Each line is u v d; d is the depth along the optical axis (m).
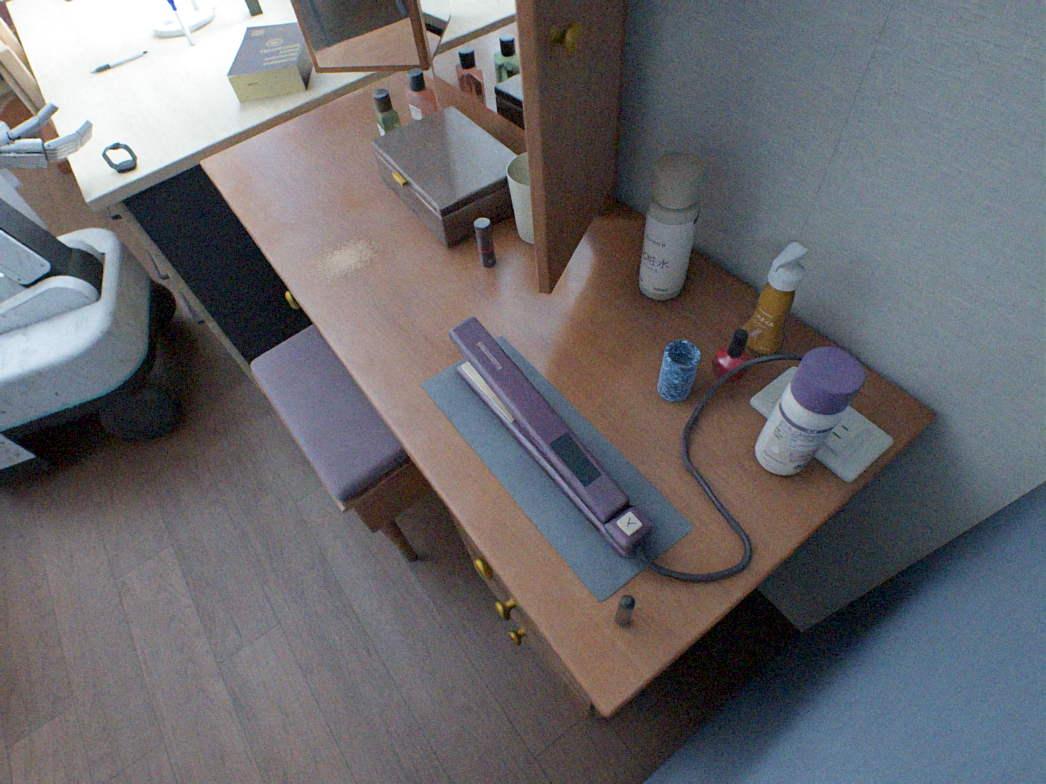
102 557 1.353
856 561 0.798
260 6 1.337
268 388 1.036
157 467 1.488
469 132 0.786
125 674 1.189
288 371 1.052
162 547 1.353
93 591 1.305
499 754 1.042
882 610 0.603
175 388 1.640
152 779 1.070
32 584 1.330
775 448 0.492
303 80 1.080
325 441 0.955
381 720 1.094
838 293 0.578
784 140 0.532
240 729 1.108
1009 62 0.362
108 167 1.010
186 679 1.172
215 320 1.269
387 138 0.800
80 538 1.389
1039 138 0.371
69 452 1.546
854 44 0.434
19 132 0.829
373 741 1.075
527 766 1.027
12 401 1.263
